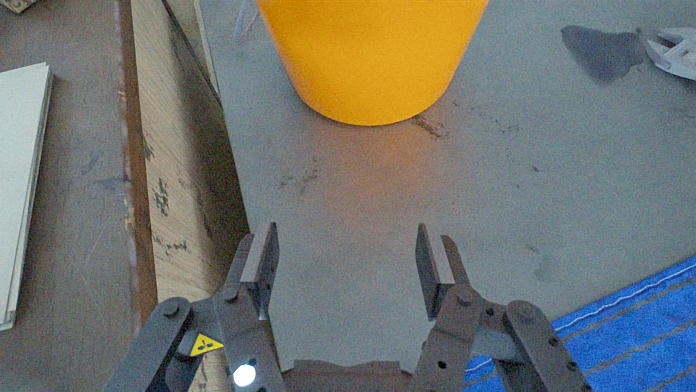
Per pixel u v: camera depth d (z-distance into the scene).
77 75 0.290
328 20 0.243
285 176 0.353
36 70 0.286
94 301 0.209
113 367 0.193
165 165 0.324
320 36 0.260
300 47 0.285
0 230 0.225
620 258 0.298
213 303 0.121
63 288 0.214
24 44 0.311
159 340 0.110
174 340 0.110
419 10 0.234
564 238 0.308
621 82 0.375
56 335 0.202
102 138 0.261
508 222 0.318
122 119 0.268
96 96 0.279
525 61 0.396
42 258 0.223
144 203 0.256
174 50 0.488
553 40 0.406
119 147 0.256
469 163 0.345
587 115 0.360
